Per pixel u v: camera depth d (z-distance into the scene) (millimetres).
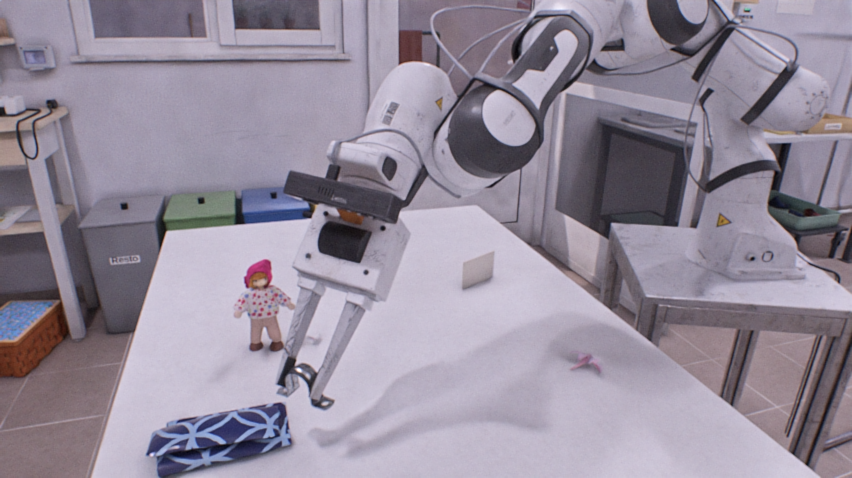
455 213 1404
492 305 954
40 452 1675
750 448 639
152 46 2326
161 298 947
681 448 638
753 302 963
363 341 838
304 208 2379
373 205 557
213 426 614
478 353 815
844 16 3417
